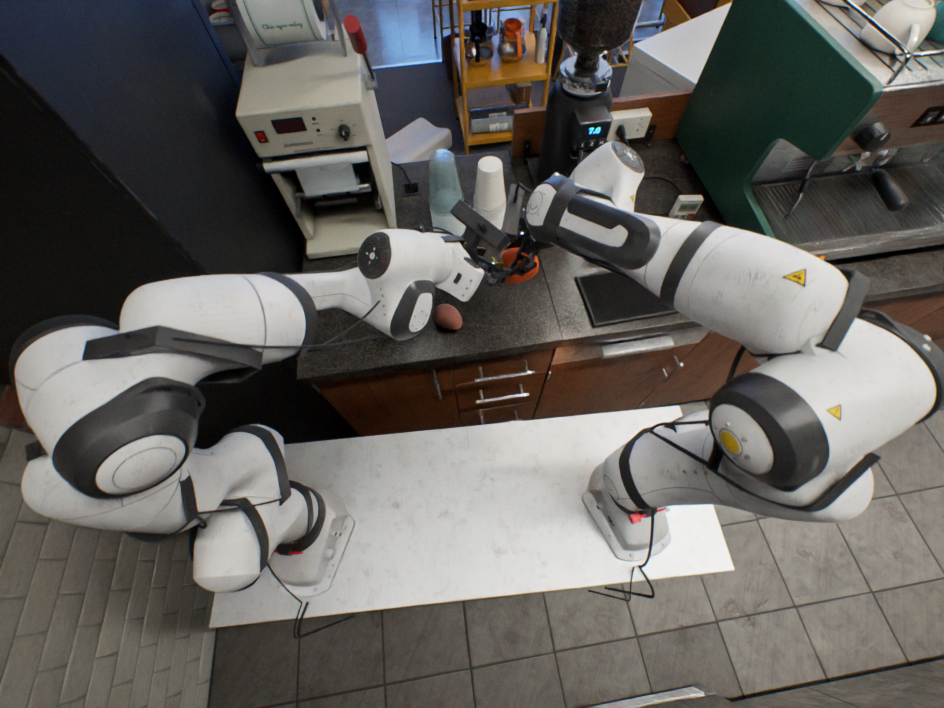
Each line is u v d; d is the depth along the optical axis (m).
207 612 1.501
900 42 0.691
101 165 0.525
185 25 0.765
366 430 1.475
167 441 0.385
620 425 1.070
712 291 0.422
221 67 0.885
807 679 1.437
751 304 0.389
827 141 0.805
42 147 0.495
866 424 0.346
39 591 0.950
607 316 1.054
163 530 0.520
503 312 1.071
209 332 0.418
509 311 1.073
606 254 0.513
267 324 0.463
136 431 0.363
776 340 0.385
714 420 0.405
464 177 1.309
